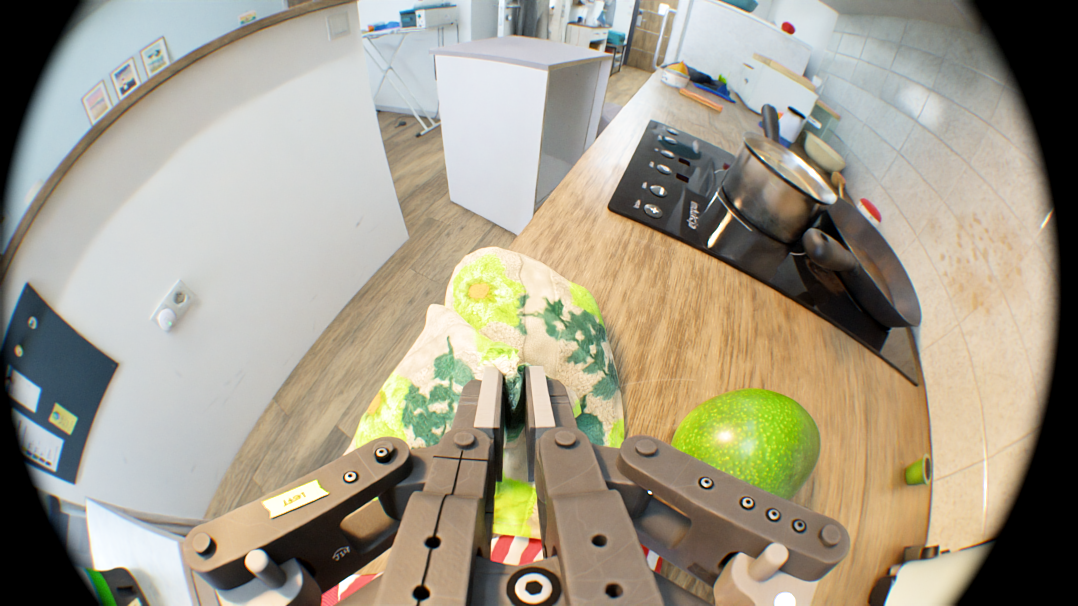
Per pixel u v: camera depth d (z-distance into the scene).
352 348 1.077
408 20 1.325
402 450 0.058
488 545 0.050
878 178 0.322
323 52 0.576
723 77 0.797
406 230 1.405
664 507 0.059
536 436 0.072
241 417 0.740
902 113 0.208
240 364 0.717
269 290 0.781
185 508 0.407
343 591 0.076
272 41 0.413
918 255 0.204
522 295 0.159
